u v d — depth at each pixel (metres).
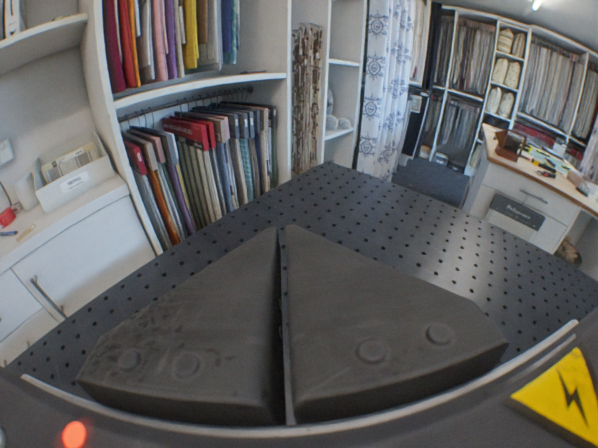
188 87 0.527
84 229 0.458
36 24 0.254
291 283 0.055
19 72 0.297
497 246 0.585
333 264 0.061
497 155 0.838
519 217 0.784
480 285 0.473
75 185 0.461
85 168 0.471
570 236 0.900
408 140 2.662
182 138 0.771
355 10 0.939
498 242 0.600
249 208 0.713
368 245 0.589
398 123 1.659
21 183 0.378
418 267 0.527
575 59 1.100
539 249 0.569
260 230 0.630
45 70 0.380
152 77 0.475
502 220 0.849
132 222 0.576
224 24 0.555
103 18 0.323
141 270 0.496
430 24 2.028
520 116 2.240
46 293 0.390
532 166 0.808
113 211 0.516
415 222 0.673
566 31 0.966
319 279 0.054
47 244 0.375
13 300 0.300
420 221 0.678
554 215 0.685
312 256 0.067
